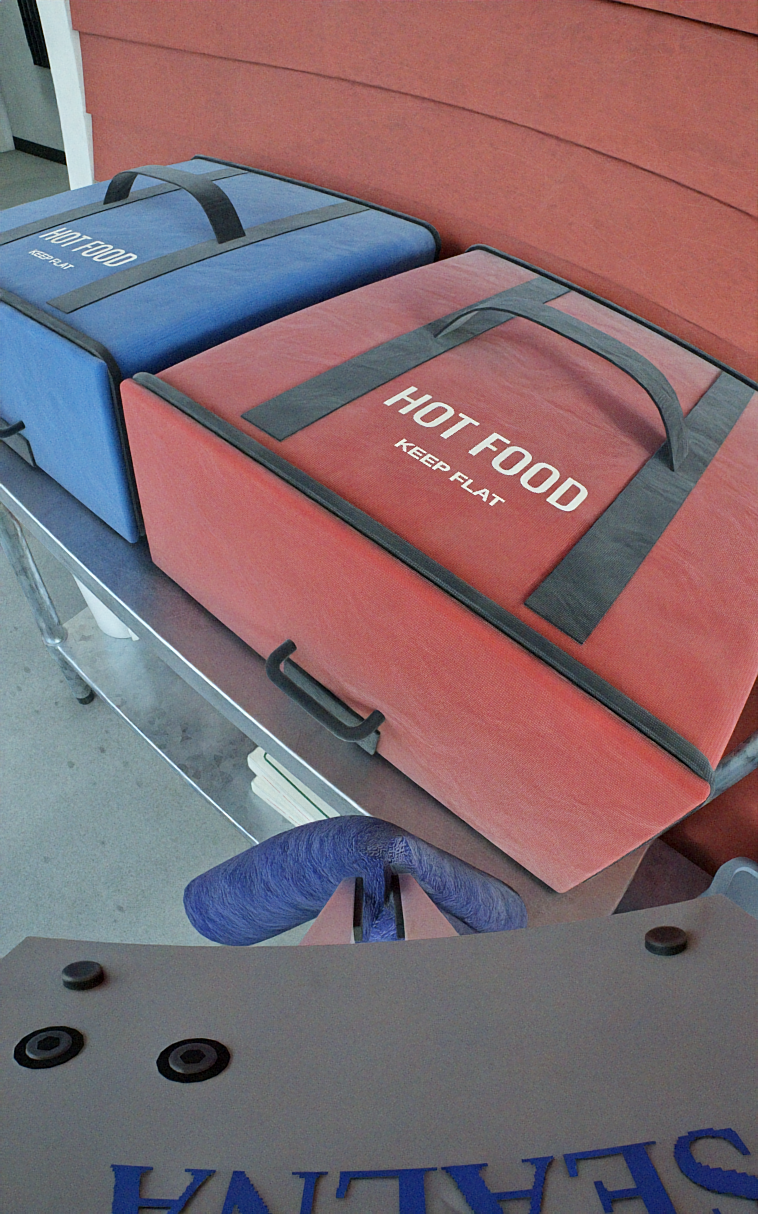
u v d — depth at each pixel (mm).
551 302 550
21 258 508
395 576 320
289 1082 56
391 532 327
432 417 403
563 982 71
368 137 652
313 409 390
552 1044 59
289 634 437
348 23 567
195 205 618
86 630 1138
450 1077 55
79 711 1289
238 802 985
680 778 267
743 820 935
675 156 473
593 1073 53
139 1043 61
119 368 419
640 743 276
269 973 79
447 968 79
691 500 391
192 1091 54
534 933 86
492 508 357
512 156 573
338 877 191
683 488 395
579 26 453
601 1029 60
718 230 497
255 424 374
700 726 285
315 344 443
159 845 1146
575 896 412
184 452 386
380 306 494
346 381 414
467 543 337
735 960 69
